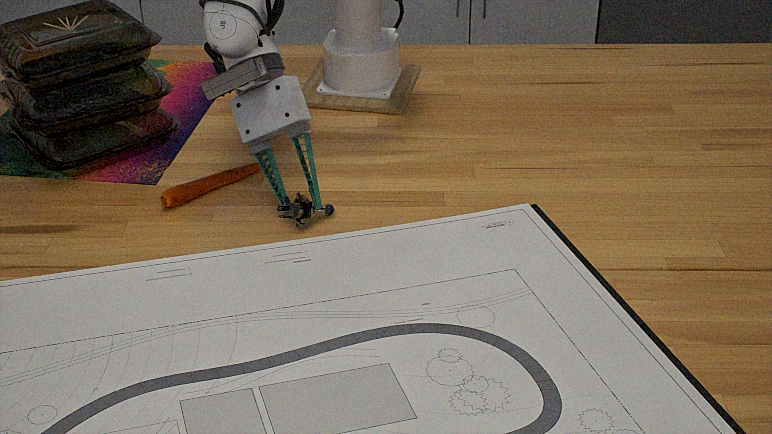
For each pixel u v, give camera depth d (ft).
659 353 3.578
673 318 3.785
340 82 5.452
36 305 3.706
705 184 4.658
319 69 5.803
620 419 3.280
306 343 3.572
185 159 4.944
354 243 4.177
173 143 5.080
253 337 3.590
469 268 4.037
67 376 3.359
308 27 11.326
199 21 11.324
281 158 4.939
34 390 3.290
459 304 3.818
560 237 4.269
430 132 5.163
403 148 5.013
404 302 3.818
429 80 5.734
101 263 4.160
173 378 3.372
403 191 4.641
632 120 5.249
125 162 4.911
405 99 5.430
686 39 11.288
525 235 4.261
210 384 3.353
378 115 5.345
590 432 3.223
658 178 4.713
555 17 11.180
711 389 3.440
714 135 5.087
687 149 4.960
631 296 3.910
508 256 4.120
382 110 5.352
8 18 11.371
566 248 4.174
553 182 4.695
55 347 3.493
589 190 4.625
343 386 3.374
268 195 4.627
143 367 3.416
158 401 3.267
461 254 4.126
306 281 3.918
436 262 4.070
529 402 3.341
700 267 4.078
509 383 3.422
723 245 4.212
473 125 5.226
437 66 5.909
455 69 5.866
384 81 5.485
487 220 4.367
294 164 4.884
